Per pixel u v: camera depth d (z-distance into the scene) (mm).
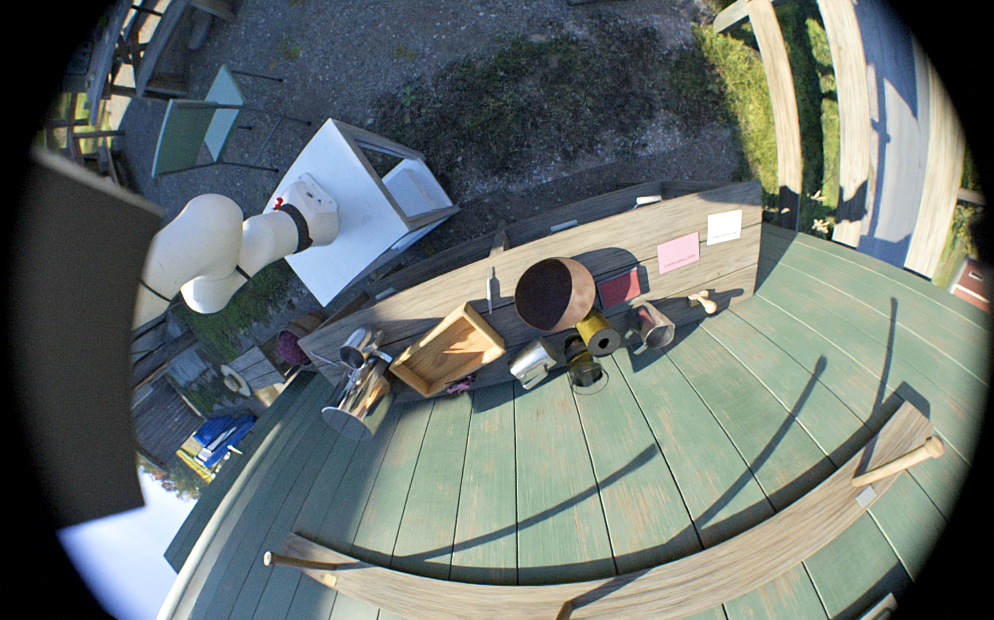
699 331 520
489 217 1242
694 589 126
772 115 700
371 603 205
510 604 193
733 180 1001
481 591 218
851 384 172
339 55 740
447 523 356
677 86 784
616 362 573
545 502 345
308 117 909
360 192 495
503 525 328
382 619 189
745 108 741
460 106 948
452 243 1323
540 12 664
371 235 551
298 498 466
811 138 806
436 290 532
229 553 263
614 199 782
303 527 375
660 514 247
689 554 176
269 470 600
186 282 175
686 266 478
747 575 101
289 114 878
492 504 372
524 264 497
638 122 935
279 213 368
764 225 781
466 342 590
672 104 845
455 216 1246
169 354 1446
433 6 642
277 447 725
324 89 836
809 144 828
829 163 798
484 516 353
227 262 240
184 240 159
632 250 469
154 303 131
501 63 823
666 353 520
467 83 884
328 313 1591
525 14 675
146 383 1034
